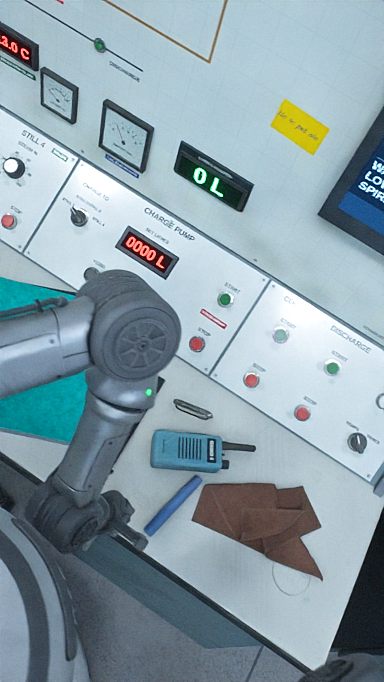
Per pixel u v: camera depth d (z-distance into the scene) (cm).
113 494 66.5
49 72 93.6
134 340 47.5
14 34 91.4
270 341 101.6
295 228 90.5
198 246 103.0
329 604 88.0
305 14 66.5
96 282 50.3
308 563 89.6
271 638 83.7
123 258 104.6
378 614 138.4
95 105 94.3
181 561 86.2
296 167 82.2
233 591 85.7
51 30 88.0
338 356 100.2
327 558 91.6
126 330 46.5
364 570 160.9
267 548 88.9
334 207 81.0
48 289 103.9
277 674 150.0
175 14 75.2
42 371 46.5
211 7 71.9
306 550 90.5
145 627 148.4
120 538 86.0
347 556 92.5
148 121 90.7
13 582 38.0
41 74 94.1
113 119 93.4
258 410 102.2
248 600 85.6
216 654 149.0
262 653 151.7
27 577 39.0
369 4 62.3
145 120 90.9
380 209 77.2
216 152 88.0
